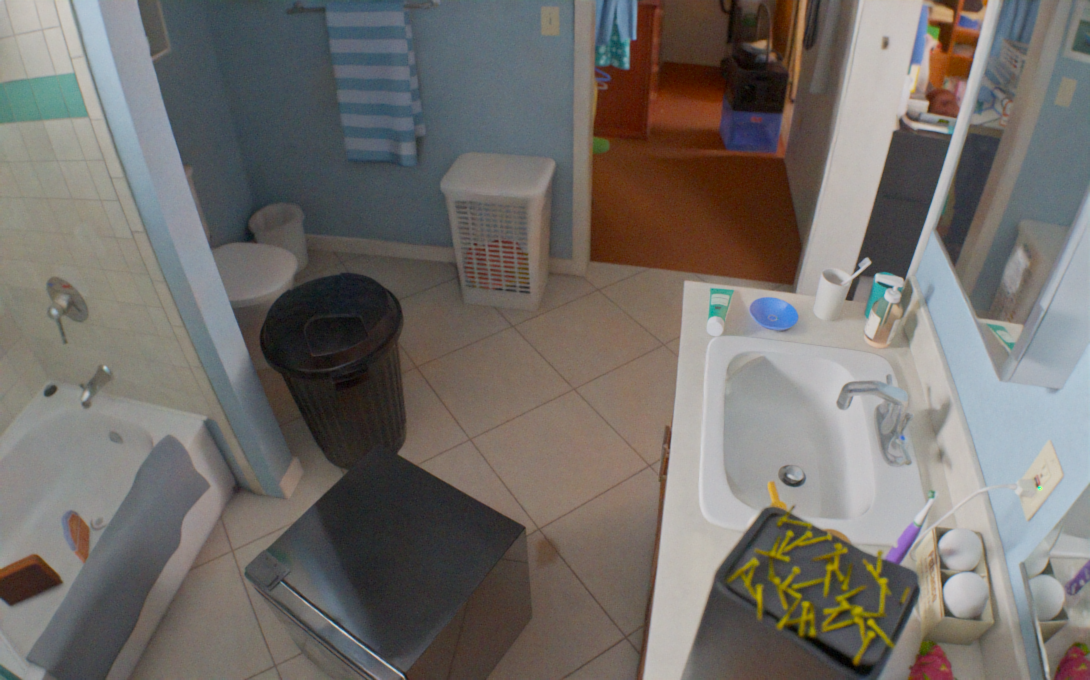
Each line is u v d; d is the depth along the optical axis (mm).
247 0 2507
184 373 1792
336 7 2387
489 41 2475
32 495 1862
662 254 3242
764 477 1336
